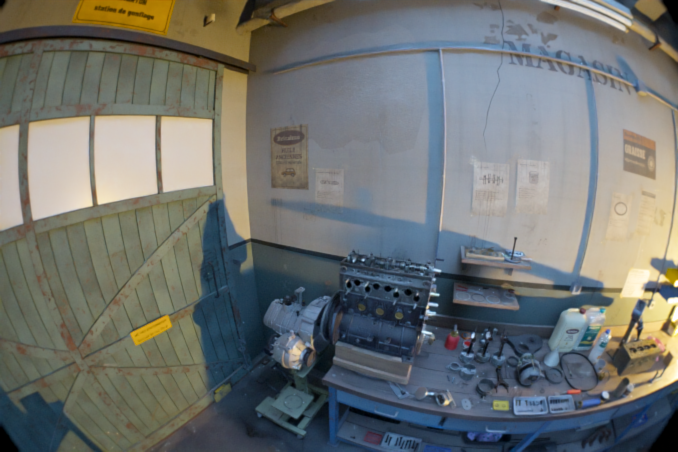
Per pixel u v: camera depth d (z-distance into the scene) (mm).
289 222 1806
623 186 692
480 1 873
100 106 728
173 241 1274
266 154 1783
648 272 579
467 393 843
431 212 1332
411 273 977
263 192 1868
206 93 1346
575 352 809
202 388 1433
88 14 459
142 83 926
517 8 773
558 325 935
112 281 909
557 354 817
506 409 669
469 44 1004
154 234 1163
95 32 519
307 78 1501
